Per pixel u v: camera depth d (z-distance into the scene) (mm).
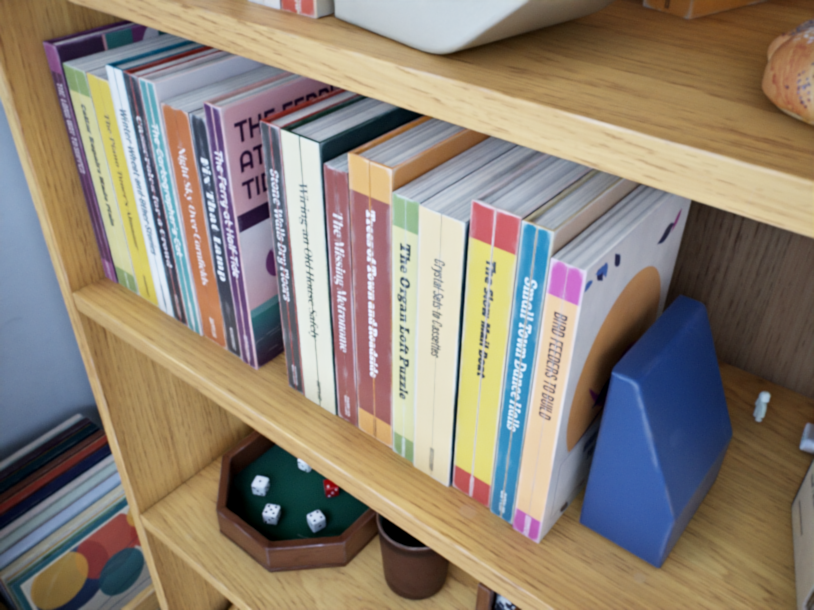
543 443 432
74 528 1409
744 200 259
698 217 578
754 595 450
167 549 939
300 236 492
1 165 1366
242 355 612
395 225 430
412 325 462
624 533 464
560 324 383
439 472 512
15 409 1583
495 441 464
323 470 541
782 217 254
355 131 461
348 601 789
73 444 1571
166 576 958
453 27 318
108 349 750
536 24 337
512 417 441
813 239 531
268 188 492
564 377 398
